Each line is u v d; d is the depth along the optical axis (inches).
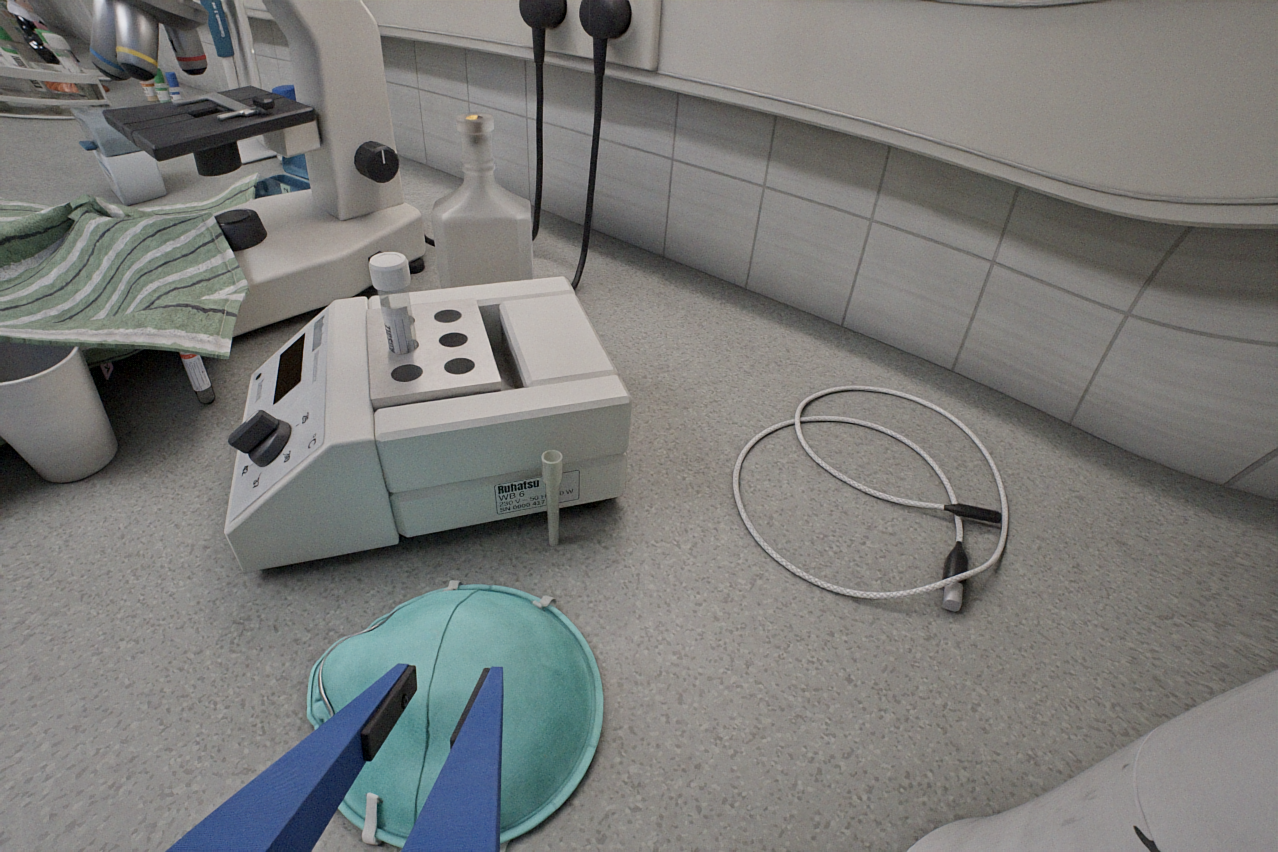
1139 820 5.99
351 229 23.93
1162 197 13.93
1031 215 17.64
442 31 26.77
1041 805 7.67
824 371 21.31
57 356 16.48
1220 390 16.60
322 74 21.26
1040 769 11.49
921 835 10.63
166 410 18.95
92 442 16.38
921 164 19.13
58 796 10.89
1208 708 5.90
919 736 12.05
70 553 14.73
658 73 21.14
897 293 21.56
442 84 31.58
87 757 11.29
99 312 21.68
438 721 10.53
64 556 14.66
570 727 11.49
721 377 20.91
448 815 4.39
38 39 47.51
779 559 15.17
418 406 13.78
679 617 14.05
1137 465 18.15
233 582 14.39
